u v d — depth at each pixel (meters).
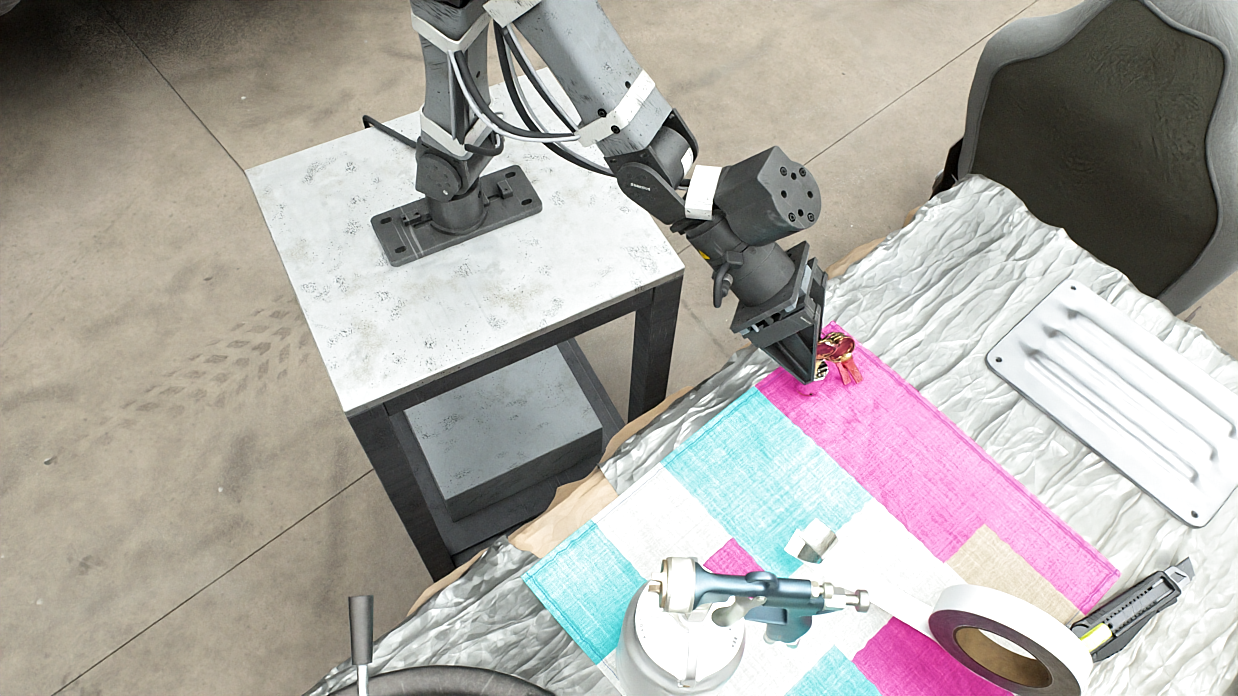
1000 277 1.023
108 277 1.961
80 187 2.091
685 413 0.924
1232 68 1.106
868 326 0.984
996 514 0.873
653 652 0.650
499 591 0.825
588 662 0.794
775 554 0.847
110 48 2.334
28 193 2.078
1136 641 0.815
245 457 1.749
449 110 0.839
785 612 0.632
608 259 1.020
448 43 0.752
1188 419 0.929
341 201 1.055
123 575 1.624
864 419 0.923
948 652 0.796
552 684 0.784
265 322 1.910
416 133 1.114
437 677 0.759
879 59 2.380
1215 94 1.136
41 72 2.283
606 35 0.733
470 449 1.420
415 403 0.973
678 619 0.647
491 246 1.026
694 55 2.371
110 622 1.581
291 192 1.061
